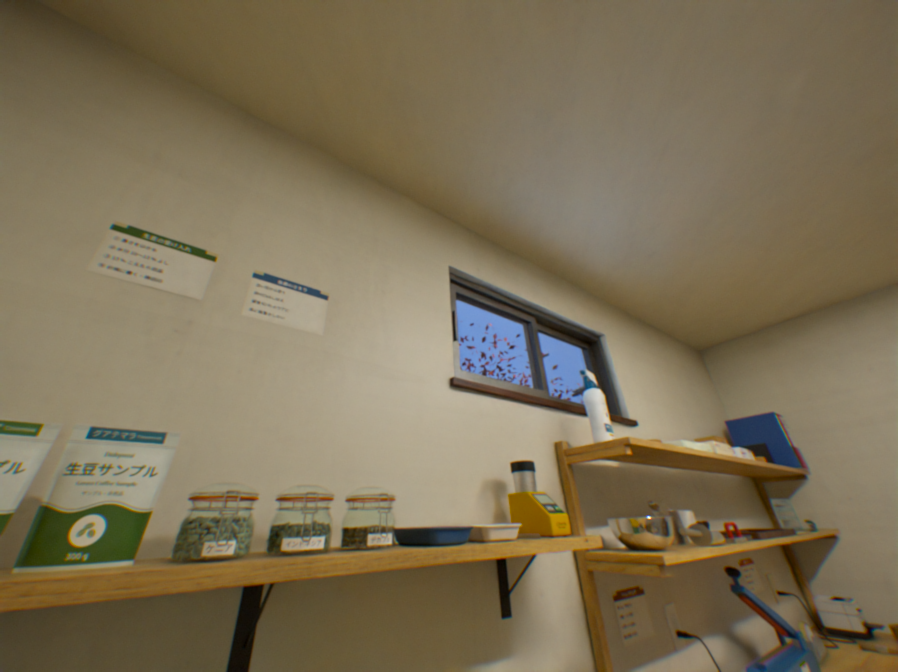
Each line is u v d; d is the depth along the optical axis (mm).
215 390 673
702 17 848
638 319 2123
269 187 945
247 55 890
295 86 955
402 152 1134
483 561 851
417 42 876
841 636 1595
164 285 697
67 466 444
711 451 1390
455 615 758
